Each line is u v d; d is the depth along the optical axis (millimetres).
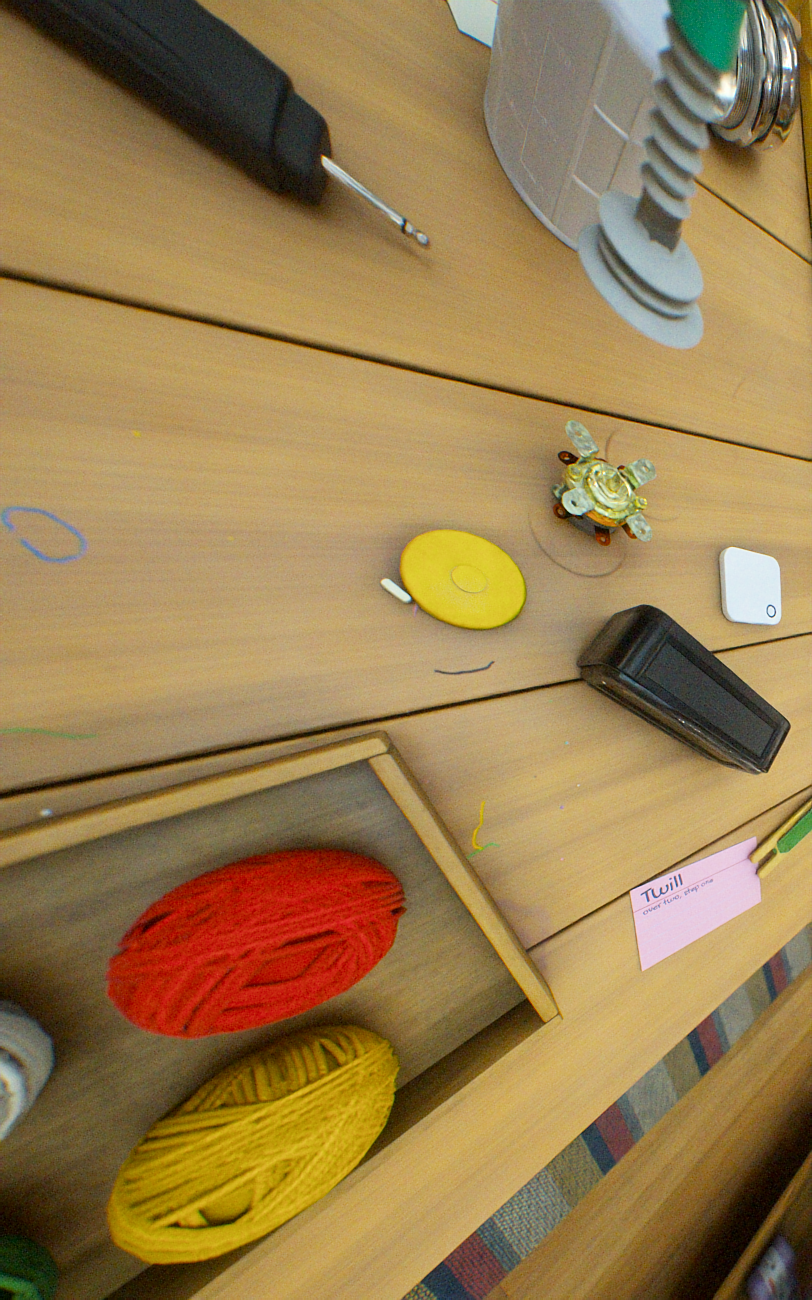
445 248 200
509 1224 926
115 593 149
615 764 288
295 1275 200
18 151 129
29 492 136
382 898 170
